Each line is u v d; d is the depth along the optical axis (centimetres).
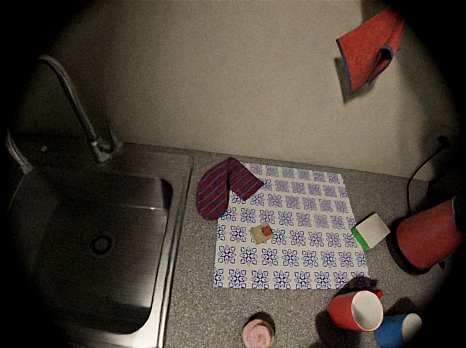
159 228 65.9
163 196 63.5
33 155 53.5
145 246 62.1
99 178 56.7
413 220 51.1
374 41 26.7
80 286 52.5
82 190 61.8
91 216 64.0
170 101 51.2
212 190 54.3
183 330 38.4
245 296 43.8
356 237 54.6
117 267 57.3
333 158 68.3
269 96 49.5
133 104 51.8
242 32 37.6
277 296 44.7
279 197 59.0
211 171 54.8
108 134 60.8
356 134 58.8
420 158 66.2
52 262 54.1
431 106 48.1
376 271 51.1
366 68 30.2
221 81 46.5
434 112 49.6
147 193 62.5
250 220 53.7
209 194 54.1
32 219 53.2
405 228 52.3
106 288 53.7
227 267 46.4
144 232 64.4
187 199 54.4
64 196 64.4
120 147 52.8
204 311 41.0
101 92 48.4
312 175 65.6
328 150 65.1
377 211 62.2
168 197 62.7
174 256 45.7
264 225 52.8
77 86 46.5
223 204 52.9
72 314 45.0
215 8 34.0
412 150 63.1
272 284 45.8
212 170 55.0
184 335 37.9
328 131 58.3
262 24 36.2
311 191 62.0
